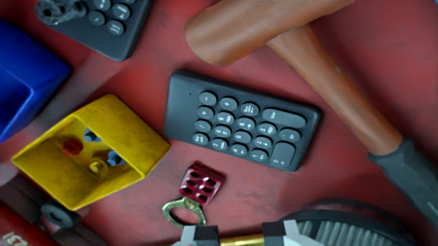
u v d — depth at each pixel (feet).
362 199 1.411
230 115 1.349
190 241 0.633
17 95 1.753
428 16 1.020
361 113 1.110
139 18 1.277
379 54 1.116
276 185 1.520
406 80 1.128
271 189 1.541
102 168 1.762
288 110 1.281
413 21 1.039
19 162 1.712
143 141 1.515
